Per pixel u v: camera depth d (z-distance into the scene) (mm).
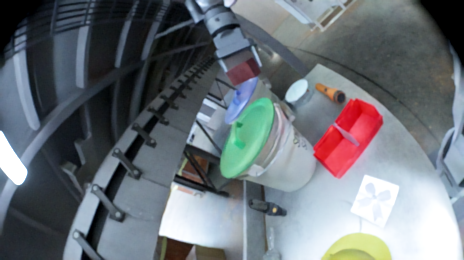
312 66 1752
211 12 217
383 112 220
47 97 397
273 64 3259
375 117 240
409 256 90
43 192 610
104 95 1261
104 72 994
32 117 282
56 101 519
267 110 327
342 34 1143
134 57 1392
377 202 186
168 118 1760
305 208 394
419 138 386
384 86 668
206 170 4564
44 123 445
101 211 905
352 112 288
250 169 336
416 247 83
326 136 341
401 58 385
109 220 849
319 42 1667
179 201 8139
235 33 261
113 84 1267
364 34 757
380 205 178
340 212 289
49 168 675
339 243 248
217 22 235
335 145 352
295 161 361
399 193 160
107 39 685
